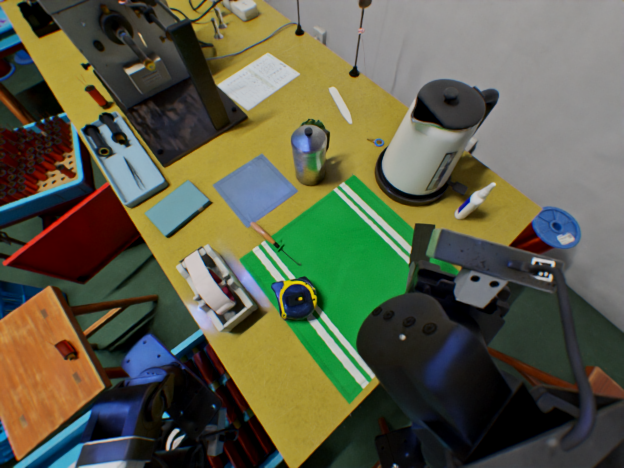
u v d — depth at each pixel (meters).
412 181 0.558
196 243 0.583
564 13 0.757
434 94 0.451
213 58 0.791
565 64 0.823
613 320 1.226
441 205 0.618
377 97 0.756
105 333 1.229
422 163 0.510
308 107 0.742
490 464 0.115
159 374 0.422
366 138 0.697
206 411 0.451
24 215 0.924
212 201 0.625
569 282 1.290
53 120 0.985
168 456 0.429
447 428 0.135
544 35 0.820
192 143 0.679
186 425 0.443
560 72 0.844
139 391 0.356
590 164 0.932
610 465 0.105
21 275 1.338
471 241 0.200
